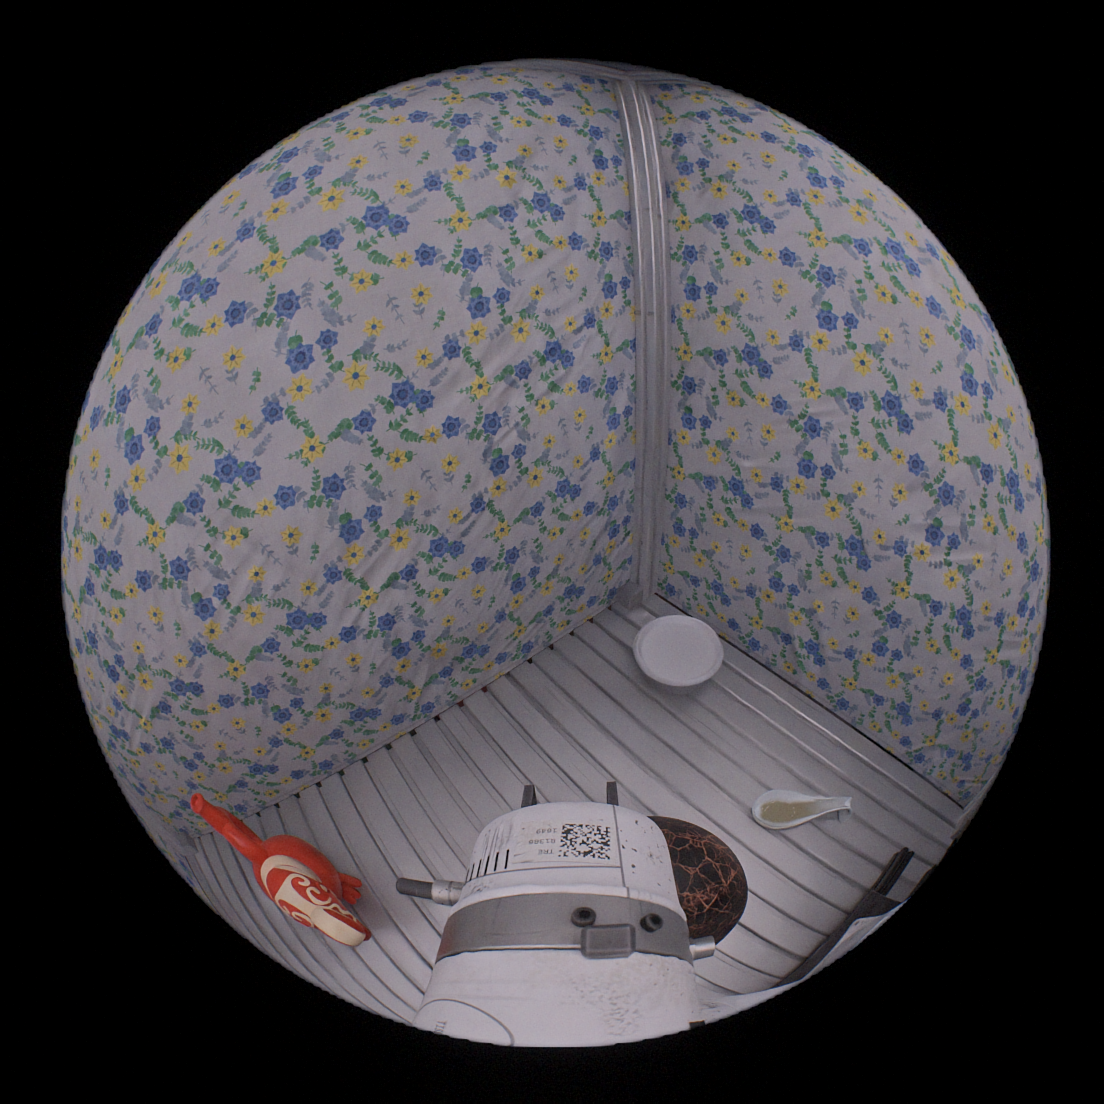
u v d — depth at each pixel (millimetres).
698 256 366
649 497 562
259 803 392
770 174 240
